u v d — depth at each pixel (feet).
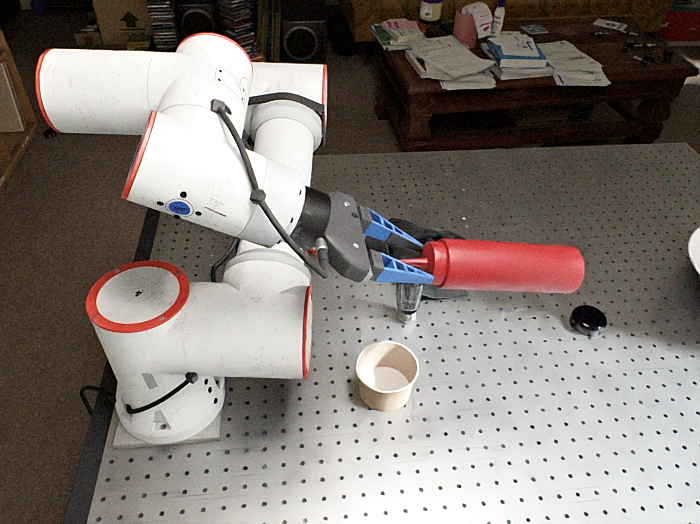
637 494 2.353
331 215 1.782
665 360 2.885
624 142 9.144
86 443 2.475
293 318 2.098
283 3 10.549
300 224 1.667
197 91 1.610
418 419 2.594
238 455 2.440
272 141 2.662
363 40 10.833
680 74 7.979
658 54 8.322
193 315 2.098
